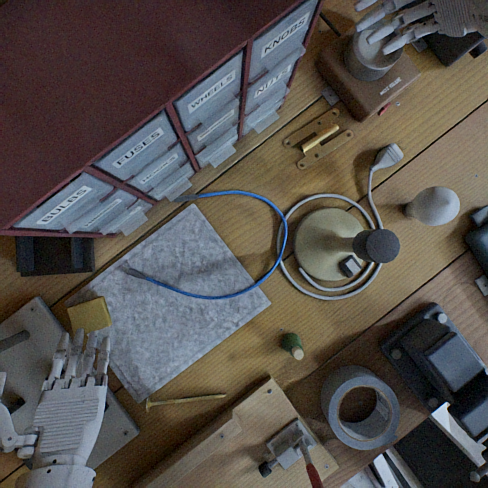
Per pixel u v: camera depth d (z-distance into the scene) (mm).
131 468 526
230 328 526
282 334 530
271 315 531
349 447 528
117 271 528
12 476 526
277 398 513
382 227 528
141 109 264
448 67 539
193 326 526
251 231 534
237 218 534
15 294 531
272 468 511
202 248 529
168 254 529
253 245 533
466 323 531
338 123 537
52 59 265
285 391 529
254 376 529
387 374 530
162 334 526
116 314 526
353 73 493
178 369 525
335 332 531
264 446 511
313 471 420
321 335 530
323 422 528
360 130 537
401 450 699
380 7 369
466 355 443
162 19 266
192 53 265
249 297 527
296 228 529
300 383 530
